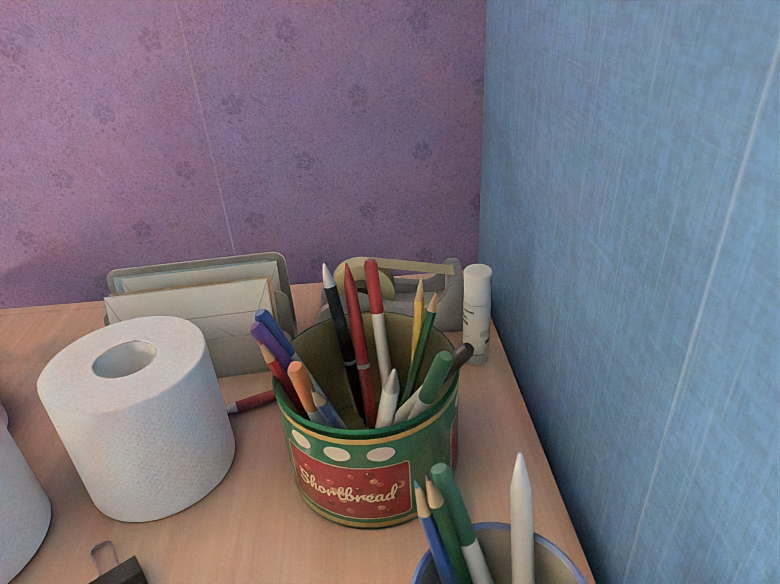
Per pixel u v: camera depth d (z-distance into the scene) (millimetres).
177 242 671
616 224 307
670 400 266
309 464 366
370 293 420
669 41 242
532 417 515
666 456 275
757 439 207
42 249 665
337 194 652
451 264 574
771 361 196
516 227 514
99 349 400
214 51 564
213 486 417
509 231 541
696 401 244
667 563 284
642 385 293
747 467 214
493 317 648
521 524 258
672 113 244
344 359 433
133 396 353
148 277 536
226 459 428
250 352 518
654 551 297
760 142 192
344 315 424
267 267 546
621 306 309
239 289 520
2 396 525
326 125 609
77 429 352
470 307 489
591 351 359
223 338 507
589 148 335
